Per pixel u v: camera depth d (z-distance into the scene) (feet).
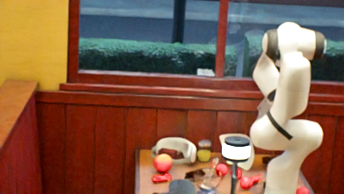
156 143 11.628
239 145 9.388
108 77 11.447
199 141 11.247
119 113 11.486
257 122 8.885
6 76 11.303
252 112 11.559
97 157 11.650
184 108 11.486
